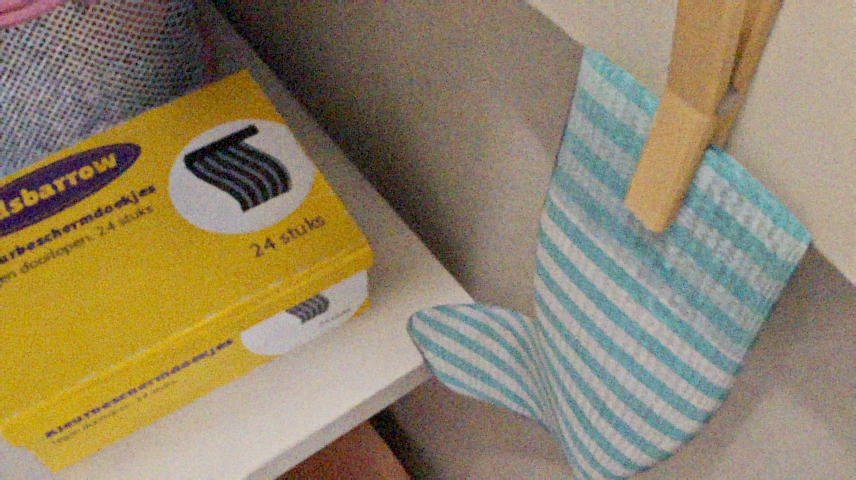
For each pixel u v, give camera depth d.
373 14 0.313
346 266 0.296
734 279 0.157
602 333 0.203
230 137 0.323
